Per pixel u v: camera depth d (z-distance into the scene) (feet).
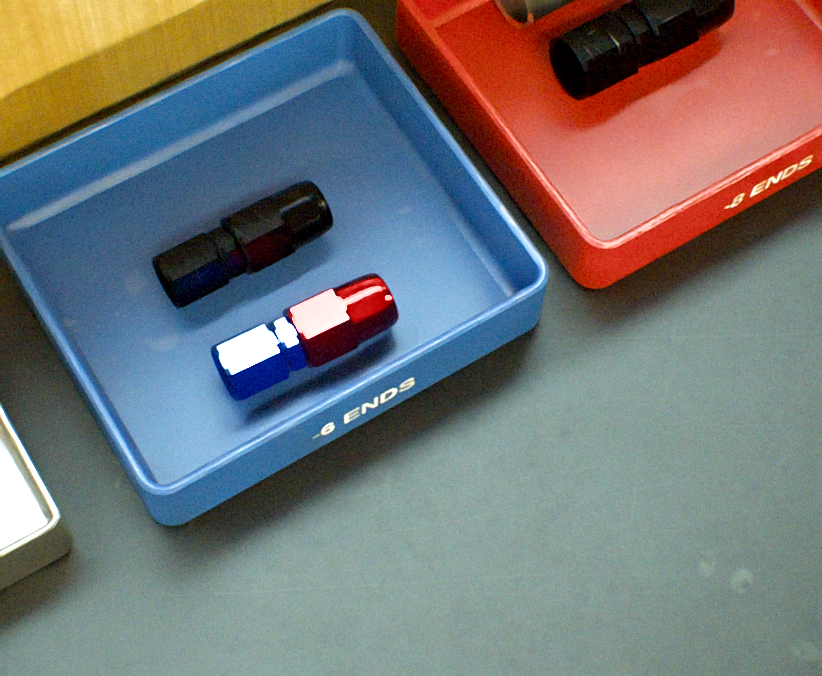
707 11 1.704
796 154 1.614
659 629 1.471
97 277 1.611
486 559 1.497
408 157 1.683
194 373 1.565
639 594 1.486
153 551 1.493
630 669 1.454
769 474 1.543
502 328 1.545
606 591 1.486
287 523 1.509
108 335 1.582
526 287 1.520
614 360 1.594
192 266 1.547
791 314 1.622
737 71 1.745
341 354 1.539
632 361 1.594
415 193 1.665
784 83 1.739
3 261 1.611
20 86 1.668
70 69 1.691
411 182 1.671
